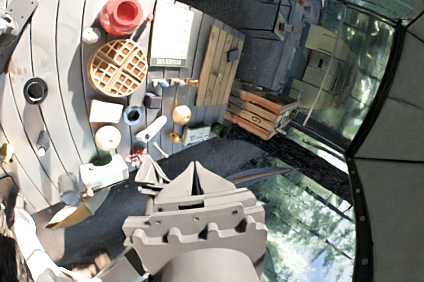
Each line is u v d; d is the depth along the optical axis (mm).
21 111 172
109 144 389
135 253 212
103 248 1617
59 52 198
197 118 766
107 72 307
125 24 245
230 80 779
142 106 488
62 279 118
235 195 79
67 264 1061
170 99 569
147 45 376
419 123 449
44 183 286
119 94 368
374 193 735
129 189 1580
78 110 316
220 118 942
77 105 307
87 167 392
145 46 373
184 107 588
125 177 470
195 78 606
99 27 241
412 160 503
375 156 1046
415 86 469
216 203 73
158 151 670
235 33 615
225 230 68
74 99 293
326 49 2974
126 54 319
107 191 839
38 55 156
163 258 61
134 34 325
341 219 11308
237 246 65
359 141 1364
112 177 426
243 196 77
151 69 436
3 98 115
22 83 150
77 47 229
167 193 87
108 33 264
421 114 422
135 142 543
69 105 288
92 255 1456
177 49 456
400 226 315
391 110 853
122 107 429
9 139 157
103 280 152
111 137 386
